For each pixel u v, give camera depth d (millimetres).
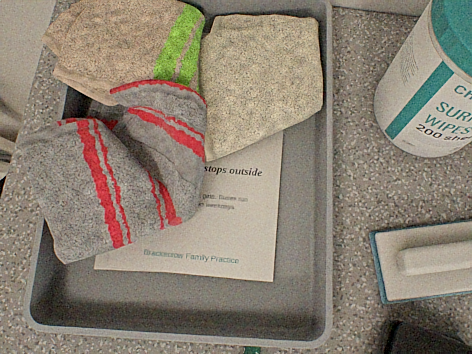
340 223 422
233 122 415
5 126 1037
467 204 427
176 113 384
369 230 420
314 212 420
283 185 429
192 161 377
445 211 425
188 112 381
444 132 378
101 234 374
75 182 376
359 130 448
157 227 372
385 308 401
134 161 391
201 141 383
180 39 418
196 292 402
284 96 416
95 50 405
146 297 401
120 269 404
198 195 391
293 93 415
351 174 435
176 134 383
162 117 405
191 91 384
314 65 422
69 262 377
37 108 454
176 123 384
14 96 856
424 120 376
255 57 429
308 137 443
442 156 441
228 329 390
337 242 417
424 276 395
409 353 364
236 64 427
